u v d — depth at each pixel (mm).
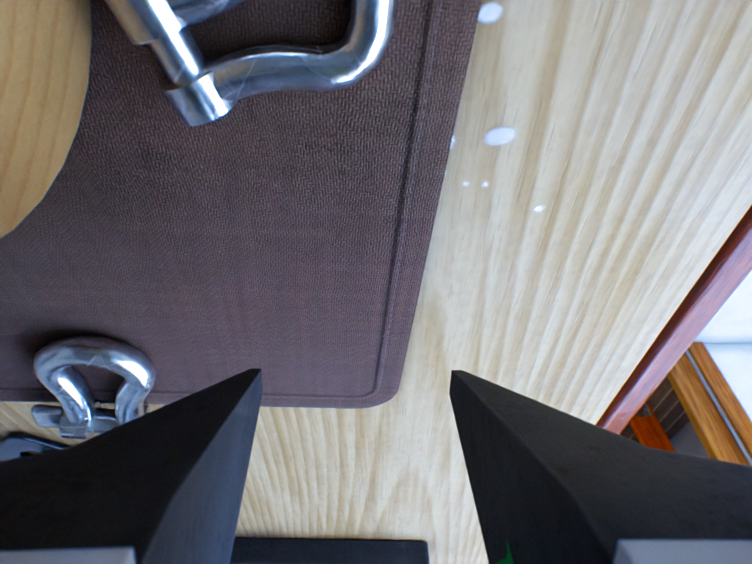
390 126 104
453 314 157
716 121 109
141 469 54
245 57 86
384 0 79
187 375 174
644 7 92
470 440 89
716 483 54
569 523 51
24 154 77
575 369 181
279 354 165
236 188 115
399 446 228
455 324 161
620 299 152
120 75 96
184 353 164
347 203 119
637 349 172
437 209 126
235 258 132
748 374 1360
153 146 107
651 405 1698
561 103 105
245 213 121
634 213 127
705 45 97
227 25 89
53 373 154
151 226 123
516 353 173
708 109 107
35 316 149
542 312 157
